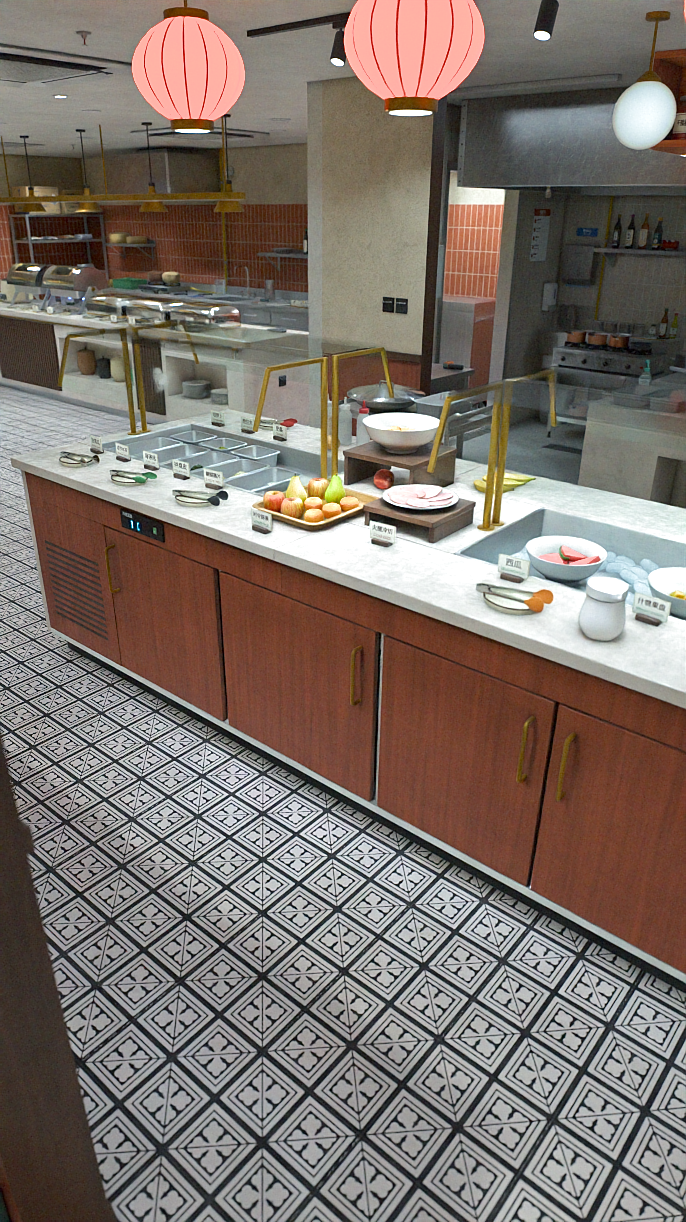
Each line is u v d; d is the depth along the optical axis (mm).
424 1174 1663
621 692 1819
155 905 2315
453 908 2315
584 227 7168
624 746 1859
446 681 2151
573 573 2344
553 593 2118
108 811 2677
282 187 9174
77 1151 1397
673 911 1923
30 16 3141
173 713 3205
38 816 2651
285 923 2261
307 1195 1624
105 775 2848
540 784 2060
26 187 10402
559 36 3430
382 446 2854
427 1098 1810
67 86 4902
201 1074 1857
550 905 2181
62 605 3444
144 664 3155
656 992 2063
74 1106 1355
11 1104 1237
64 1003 2021
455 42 2070
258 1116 1770
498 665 2022
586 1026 1975
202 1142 1718
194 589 2764
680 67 3879
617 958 2159
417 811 2402
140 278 11292
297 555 2337
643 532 2529
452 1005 2028
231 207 6499
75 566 3255
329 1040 1938
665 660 1803
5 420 7666
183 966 2127
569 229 7261
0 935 1123
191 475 3042
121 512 2889
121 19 3199
